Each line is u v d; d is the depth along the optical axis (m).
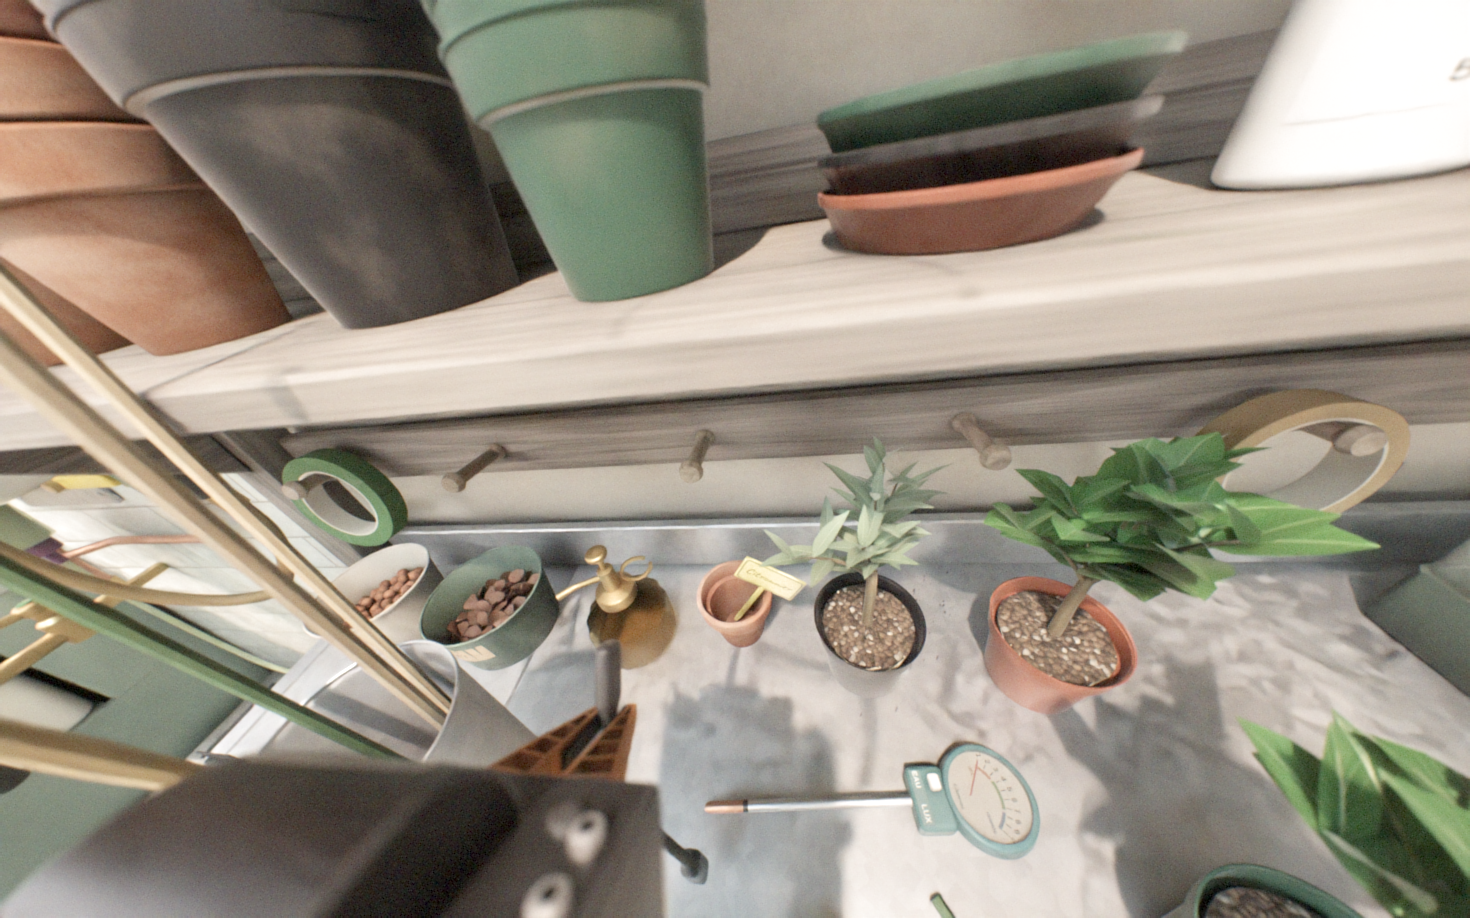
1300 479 0.290
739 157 0.236
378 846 0.051
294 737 0.210
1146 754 0.291
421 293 0.180
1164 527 0.200
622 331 0.122
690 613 0.440
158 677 0.815
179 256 0.191
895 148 0.121
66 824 0.707
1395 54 0.113
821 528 0.256
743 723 0.346
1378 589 0.356
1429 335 0.285
